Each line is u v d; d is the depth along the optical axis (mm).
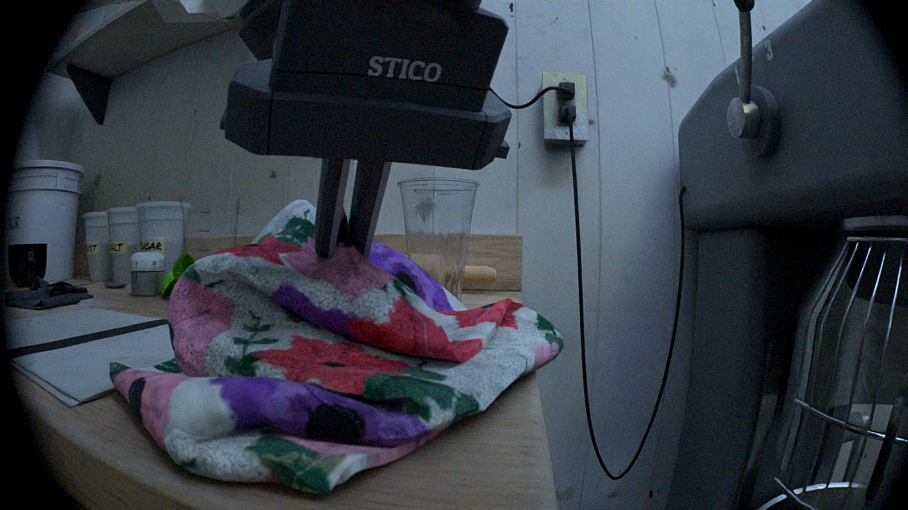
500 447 144
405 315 184
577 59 710
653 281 719
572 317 734
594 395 737
